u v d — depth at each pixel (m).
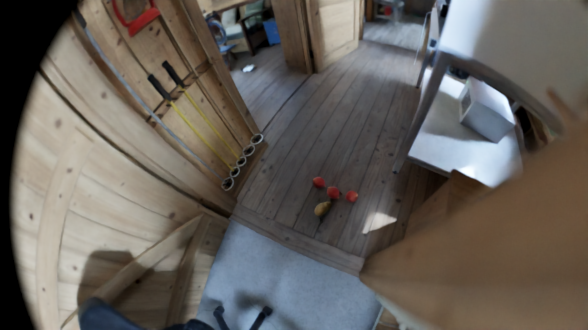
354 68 1.647
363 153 1.229
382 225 1.049
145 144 0.416
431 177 1.148
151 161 0.460
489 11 0.182
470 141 0.977
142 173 0.423
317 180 1.085
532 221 0.065
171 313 0.614
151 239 0.514
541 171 0.063
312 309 0.896
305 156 1.239
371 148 1.242
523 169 0.082
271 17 1.858
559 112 0.116
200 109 0.731
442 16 0.563
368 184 1.144
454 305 0.114
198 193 0.768
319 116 1.375
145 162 0.440
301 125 1.348
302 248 1.014
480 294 0.080
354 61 1.714
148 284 0.495
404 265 0.293
